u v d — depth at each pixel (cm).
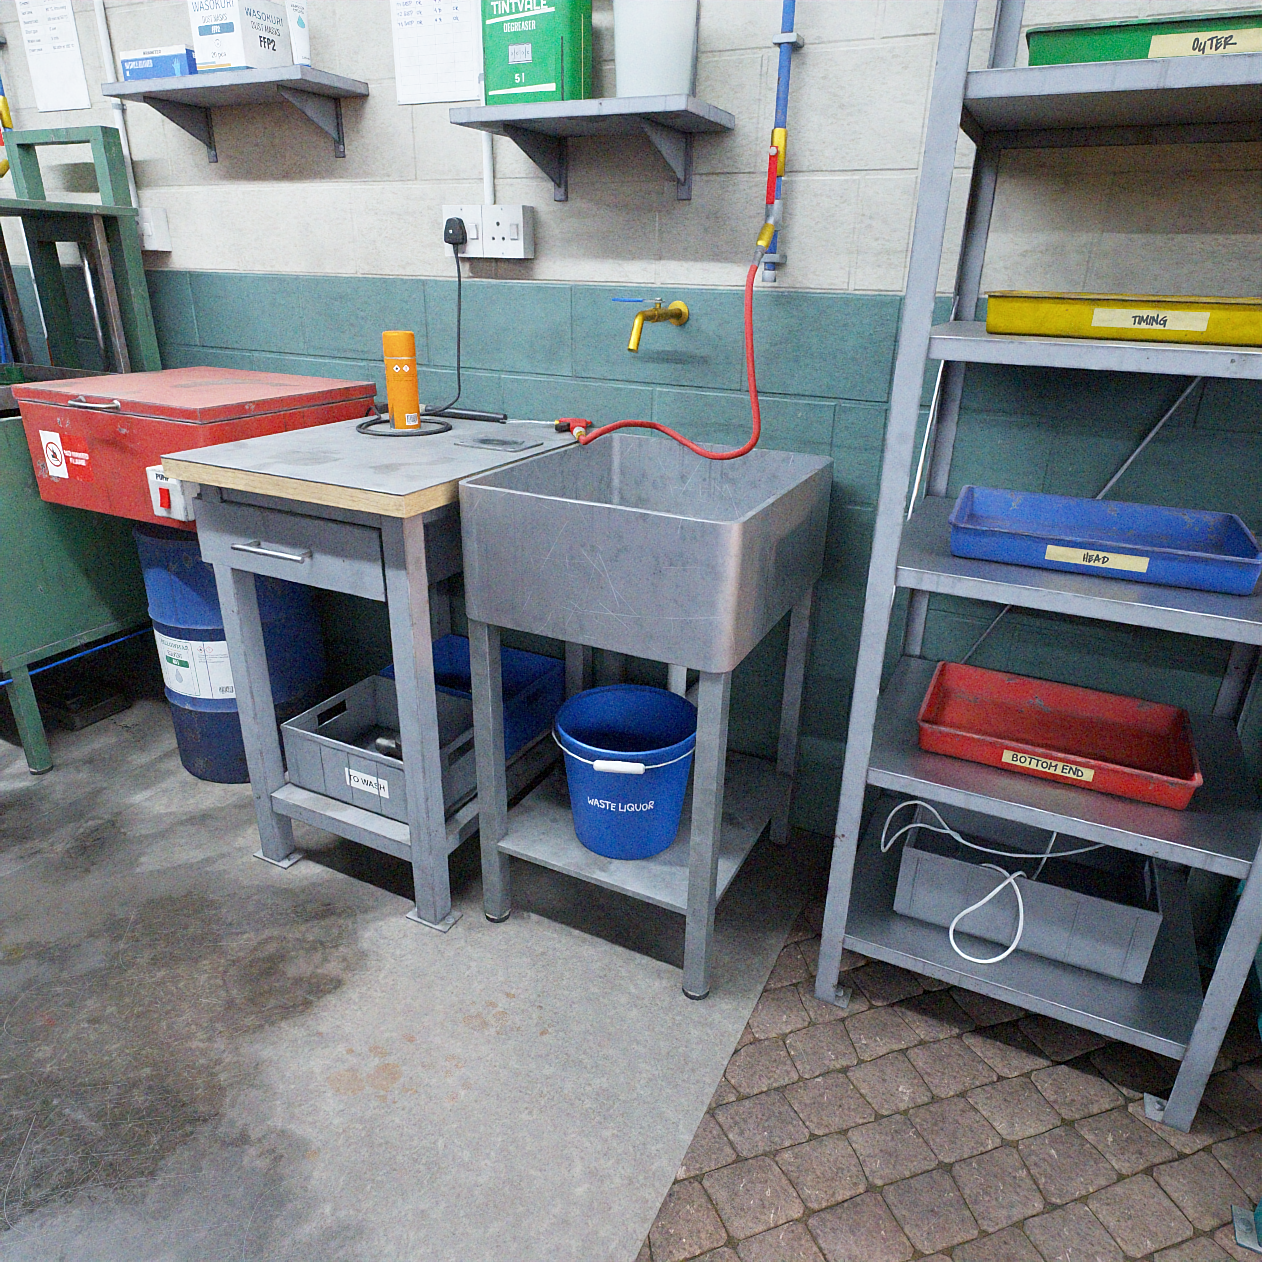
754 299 172.0
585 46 159.5
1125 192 140.6
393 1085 141.1
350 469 150.8
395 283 207.6
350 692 199.8
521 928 175.2
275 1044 148.0
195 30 188.6
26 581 209.9
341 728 199.4
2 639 207.4
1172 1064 148.4
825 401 172.8
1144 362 105.5
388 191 200.1
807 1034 152.5
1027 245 148.9
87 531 221.0
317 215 210.9
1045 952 147.8
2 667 208.6
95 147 218.1
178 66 194.7
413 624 150.0
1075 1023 139.1
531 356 198.1
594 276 185.0
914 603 177.9
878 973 166.3
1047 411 156.0
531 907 181.1
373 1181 126.3
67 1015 152.6
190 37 209.9
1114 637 163.7
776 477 176.5
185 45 192.2
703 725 138.5
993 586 122.1
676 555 129.3
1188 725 144.1
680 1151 131.7
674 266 176.8
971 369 159.1
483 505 141.8
